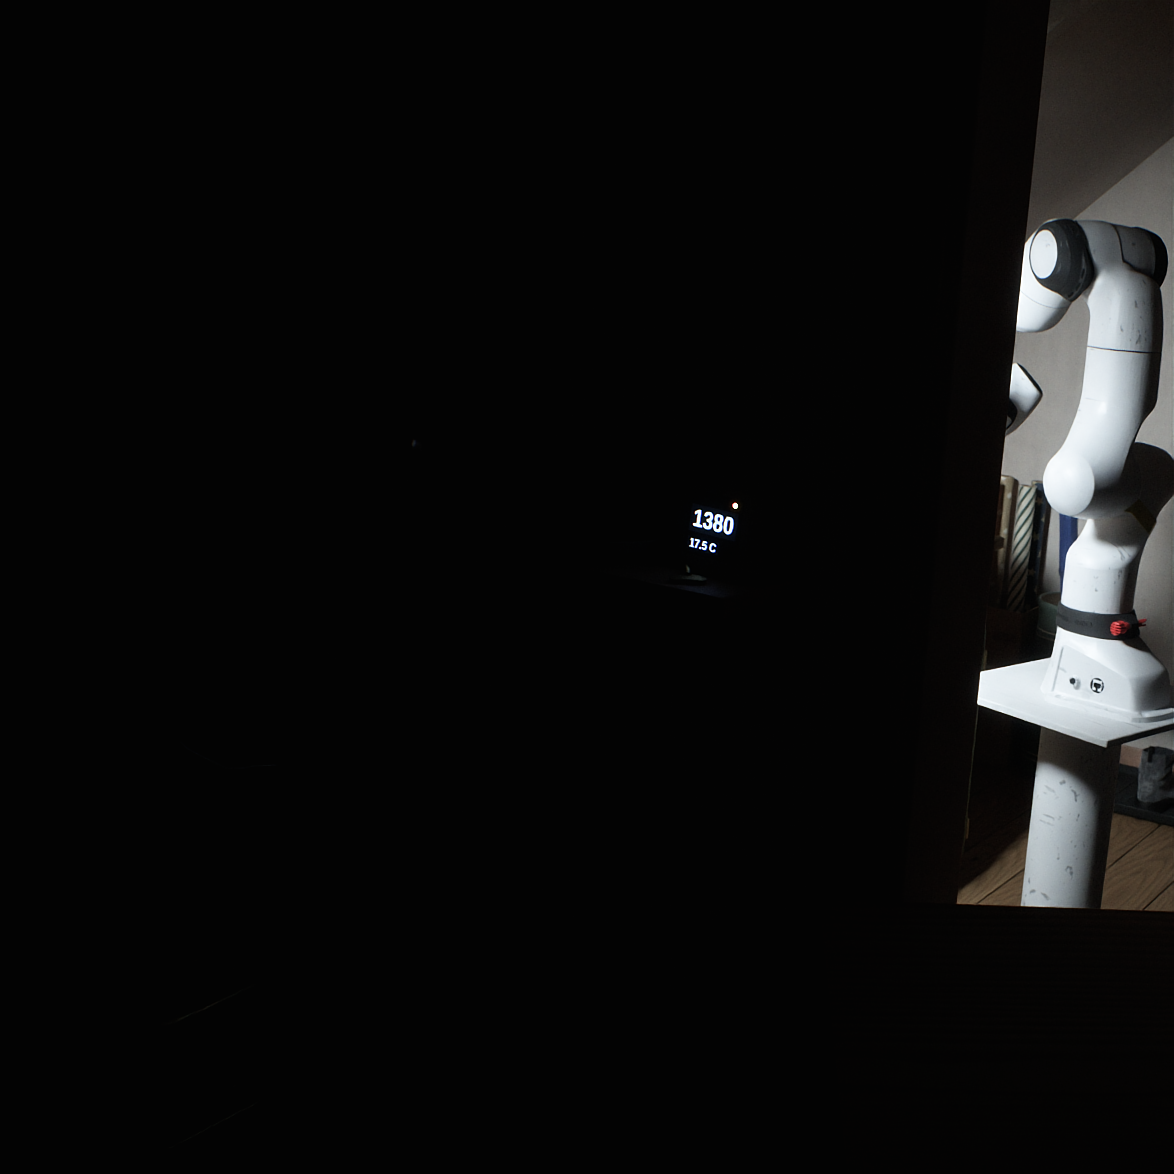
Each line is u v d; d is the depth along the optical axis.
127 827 1.572
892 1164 1.181
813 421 1.592
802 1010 1.733
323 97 1.733
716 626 1.583
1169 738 4.565
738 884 1.732
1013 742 4.554
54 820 1.569
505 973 1.746
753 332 1.597
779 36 1.485
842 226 1.530
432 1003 1.789
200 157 1.811
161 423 1.909
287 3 1.727
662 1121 1.701
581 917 1.687
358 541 1.683
